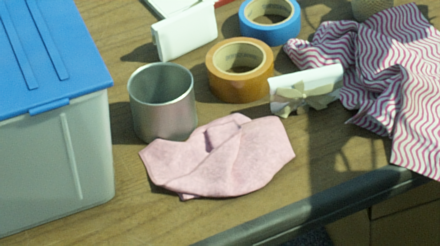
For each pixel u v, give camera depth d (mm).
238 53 1703
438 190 2092
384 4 1753
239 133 1551
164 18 1820
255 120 1589
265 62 1648
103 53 1764
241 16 1764
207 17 1744
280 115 1616
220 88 1640
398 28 1763
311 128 1597
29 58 1405
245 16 1763
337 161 1539
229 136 1548
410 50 1680
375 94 1647
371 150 1553
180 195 1500
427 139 1553
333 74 1594
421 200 2094
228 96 1642
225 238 1436
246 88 1630
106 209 1488
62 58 1402
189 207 1483
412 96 1569
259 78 1630
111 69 1730
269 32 1736
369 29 1680
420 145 1545
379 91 1621
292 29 1753
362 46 1656
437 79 1660
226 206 1481
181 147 1549
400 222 2111
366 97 1643
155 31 1711
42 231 1462
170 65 1609
